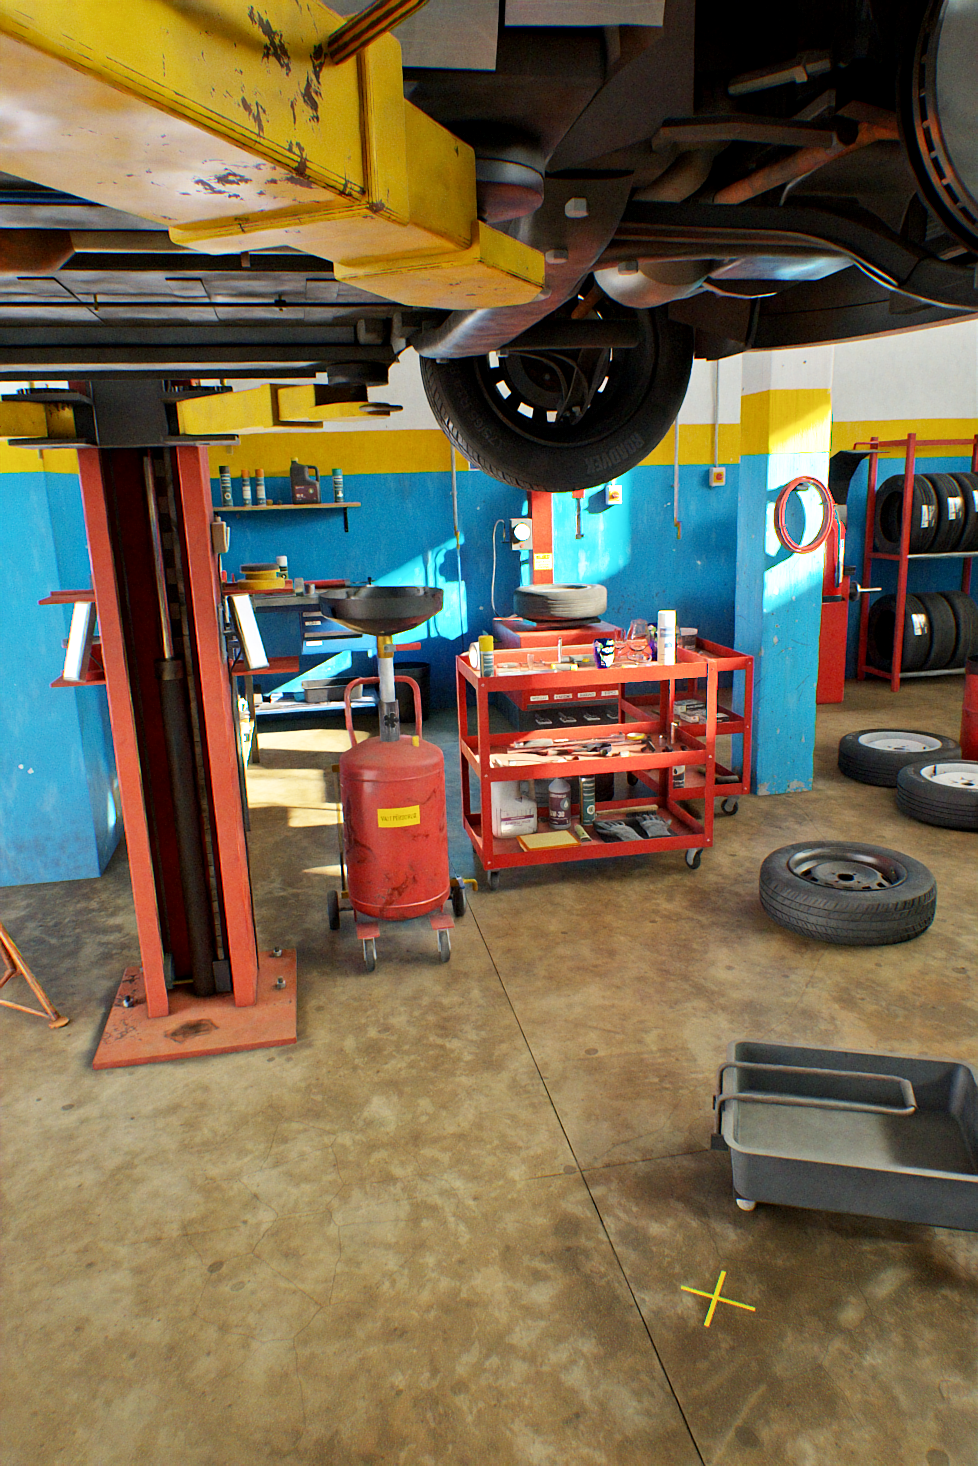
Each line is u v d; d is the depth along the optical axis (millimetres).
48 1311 1868
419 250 635
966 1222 1887
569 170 878
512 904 3618
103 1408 1665
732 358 6699
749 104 1253
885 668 7105
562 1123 2369
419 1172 2215
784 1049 2302
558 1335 1779
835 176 1156
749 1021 2787
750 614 4673
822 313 2134
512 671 3751
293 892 3791
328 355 1875
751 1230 2013
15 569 3678
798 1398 1643
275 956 3228
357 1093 2513
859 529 7171
